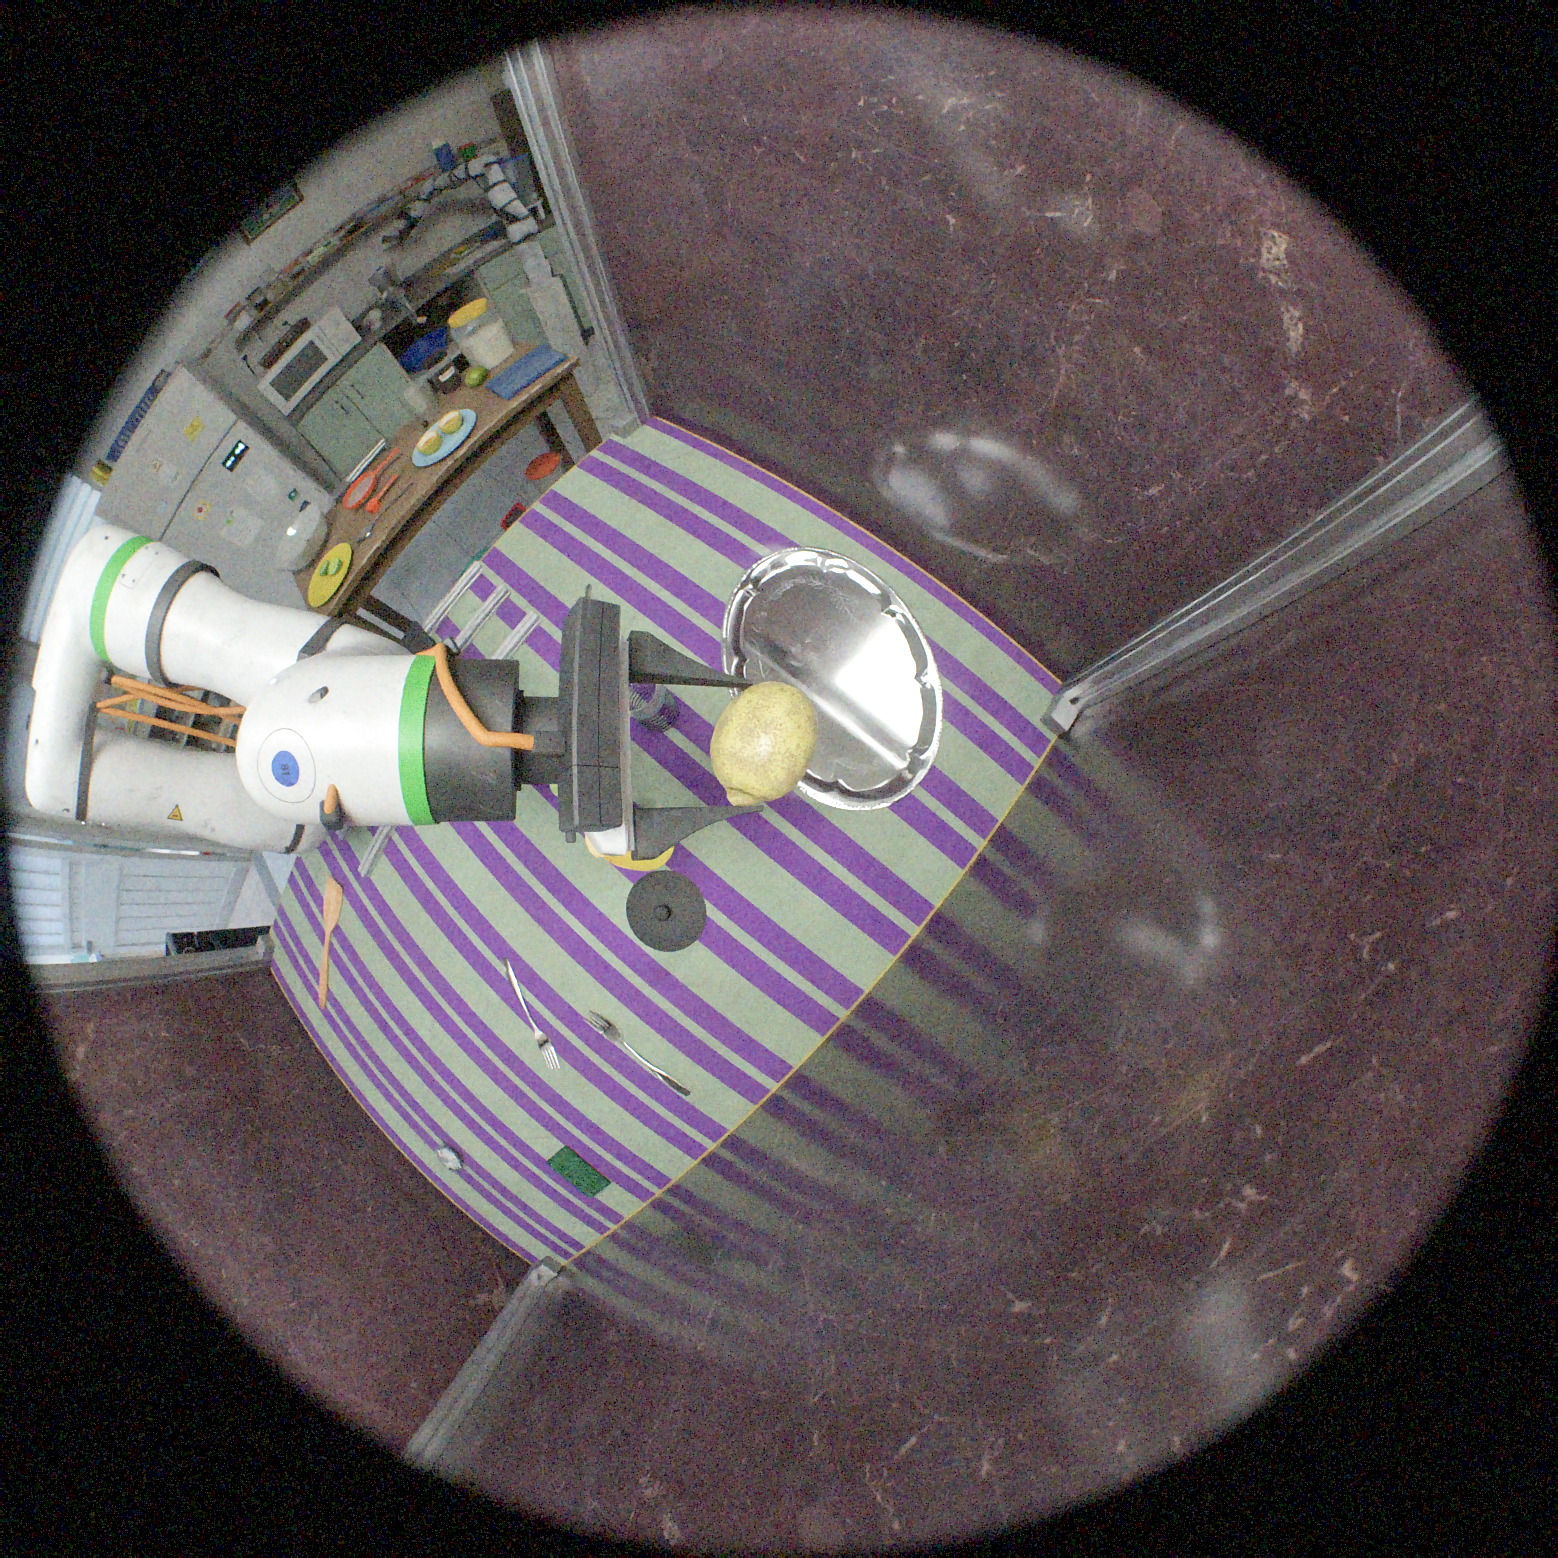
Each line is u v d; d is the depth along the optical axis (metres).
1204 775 0.278
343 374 0.884
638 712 0.556
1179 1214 0.090
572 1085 0.609
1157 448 0.273
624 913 0.643
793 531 0.712
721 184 0.221
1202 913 0.206
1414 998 0.053
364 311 0.842
